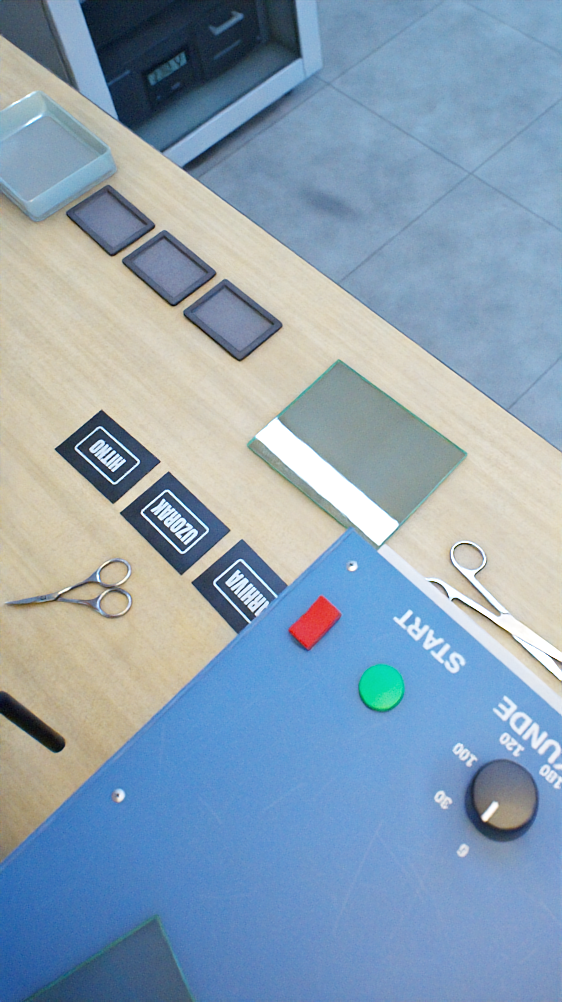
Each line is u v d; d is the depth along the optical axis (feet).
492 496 2.506
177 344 2.820
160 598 2.407
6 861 1.466
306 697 1.575
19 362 2.817
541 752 1.510
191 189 3.151
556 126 7.383
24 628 2.385
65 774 2.196
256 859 1.452
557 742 1.517
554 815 1.462
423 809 1.476
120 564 2.461
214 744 1.544
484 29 8.038
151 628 2.367
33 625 2.388
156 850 1.466
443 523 2.473
